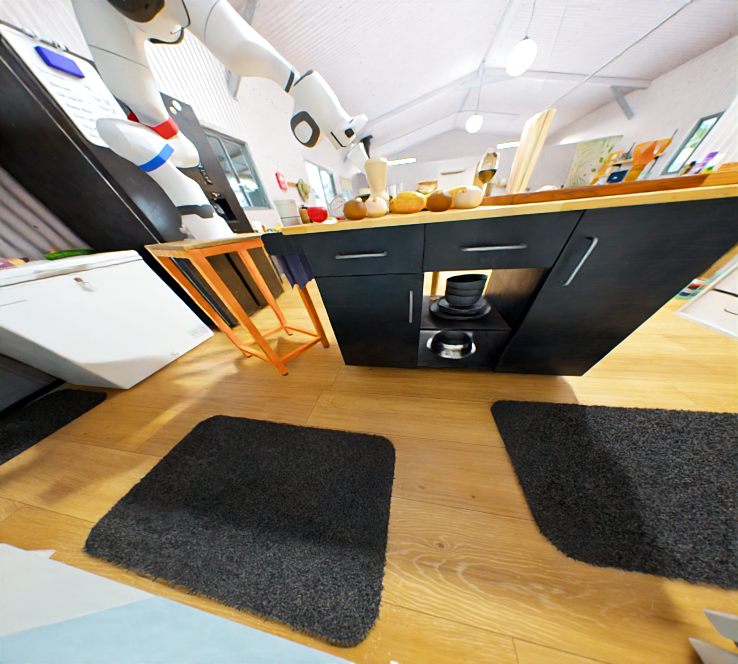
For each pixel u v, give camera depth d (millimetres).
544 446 732
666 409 815
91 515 675
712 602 437
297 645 365
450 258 611
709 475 614
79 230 1280
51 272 922
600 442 720
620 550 504
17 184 1123
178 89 1864
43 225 1208
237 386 1151
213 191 1520
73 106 886
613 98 5109
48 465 840
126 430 957
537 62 4218
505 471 679
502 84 5048
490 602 461
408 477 689
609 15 3135
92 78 935
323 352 1363
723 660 351
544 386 965
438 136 8431
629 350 1124
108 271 1100
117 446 888
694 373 953
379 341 936
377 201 573
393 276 682
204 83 2081
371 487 668
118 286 1139
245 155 2693
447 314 912
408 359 1003
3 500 739
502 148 8421
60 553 599
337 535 576
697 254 513
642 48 3619
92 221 1219
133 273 1198
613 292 614
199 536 597
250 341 1346
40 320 903
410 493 650
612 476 635
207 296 1547
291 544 569
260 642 353
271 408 994
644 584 464
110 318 1113
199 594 501
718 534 514
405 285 701
